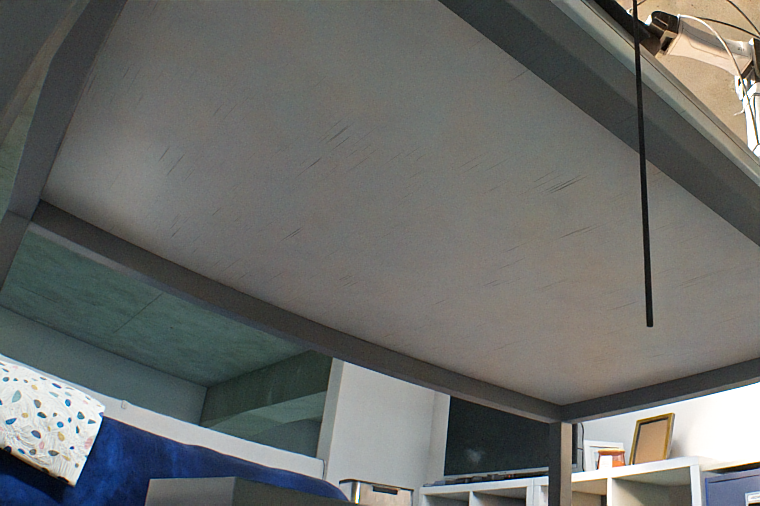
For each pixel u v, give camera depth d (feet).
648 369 5.164
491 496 8.676
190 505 1.804
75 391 3.954
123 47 2.151
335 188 2.965
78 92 2.111
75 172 2.837
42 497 3.300
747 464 6.309
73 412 3.732
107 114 2.470
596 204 3.096
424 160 2.792
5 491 3.091
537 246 3.428
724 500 6.214
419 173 2.871
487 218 3.191
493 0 1.877
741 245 3.456
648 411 8.910
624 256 3.531
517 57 2.072
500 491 8.384
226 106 2.462
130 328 15.684
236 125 2.565
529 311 4.145
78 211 3.164
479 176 2.896
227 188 2.962
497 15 1.925
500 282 3.788
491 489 8.247
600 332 4.458
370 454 10.448
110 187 2.954
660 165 2.566
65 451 3.522
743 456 7.673
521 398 5.693
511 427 9.241
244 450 8.748
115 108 2.440
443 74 2.358
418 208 3.112
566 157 2.788
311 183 2.929
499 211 3.139
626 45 2.335
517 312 4.159
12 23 0.736
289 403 15.909
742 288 3.908
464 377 5.277
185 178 2.888
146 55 2.195
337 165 2.814
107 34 1.931
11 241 2.822
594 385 5.517
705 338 4.601
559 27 2.064
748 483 6.150
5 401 3.301
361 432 10.499
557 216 3.181
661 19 4.349
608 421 9.259
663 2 6.907
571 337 4.535
